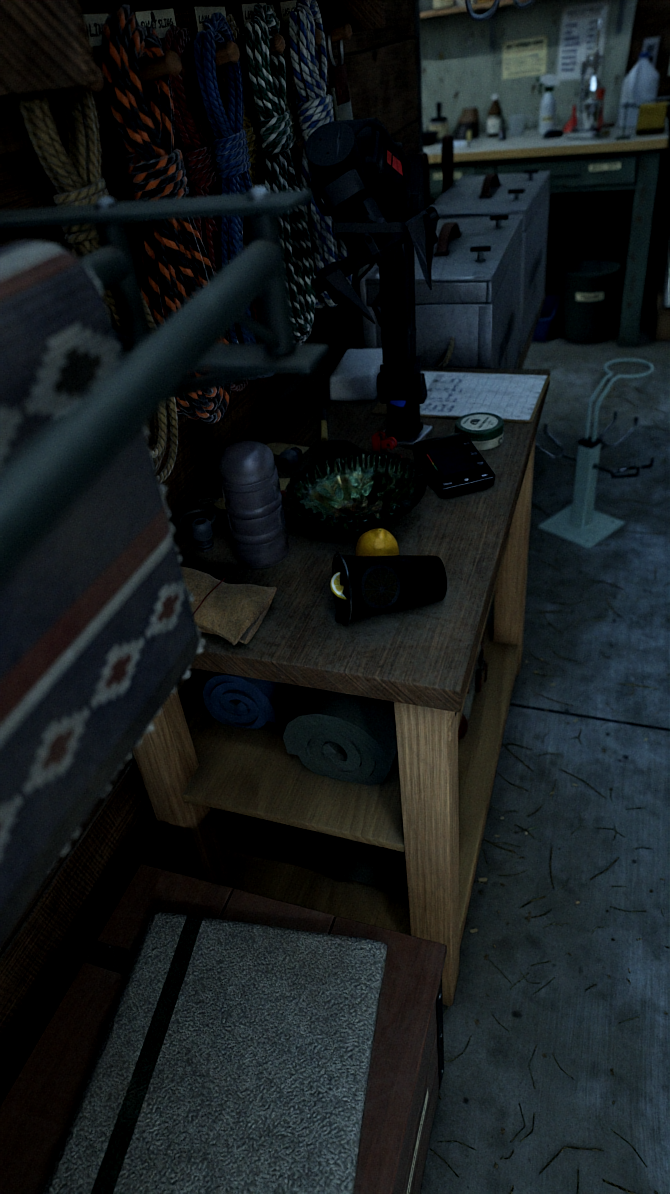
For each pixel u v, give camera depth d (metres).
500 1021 1.373
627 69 3.640
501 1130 1.240
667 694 1.949
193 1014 1.007
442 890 1.199
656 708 1.916
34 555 0.454
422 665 0.958
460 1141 1.236
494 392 1.581
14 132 0.784
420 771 1.054
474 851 1.534
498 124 3.757
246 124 1.164
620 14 3.488
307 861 1.559
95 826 1.230
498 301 1.766
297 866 1.552
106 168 1.075
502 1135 1.236
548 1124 1.241
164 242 0.938
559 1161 1.203
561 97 3.767
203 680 1.527
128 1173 0.874
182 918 1.116
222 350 0.599
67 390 0.470
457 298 1.687
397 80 2.283
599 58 3.323
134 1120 0.914
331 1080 0.924
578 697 1.975
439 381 1.659
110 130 1.073
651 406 3.248
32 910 1.107
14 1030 1.093
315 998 1.006
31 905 1.100
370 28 1.380
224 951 1.069
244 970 1.046
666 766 1.773
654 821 1.662
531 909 1.535
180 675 0.633
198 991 1.030
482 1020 1.378
